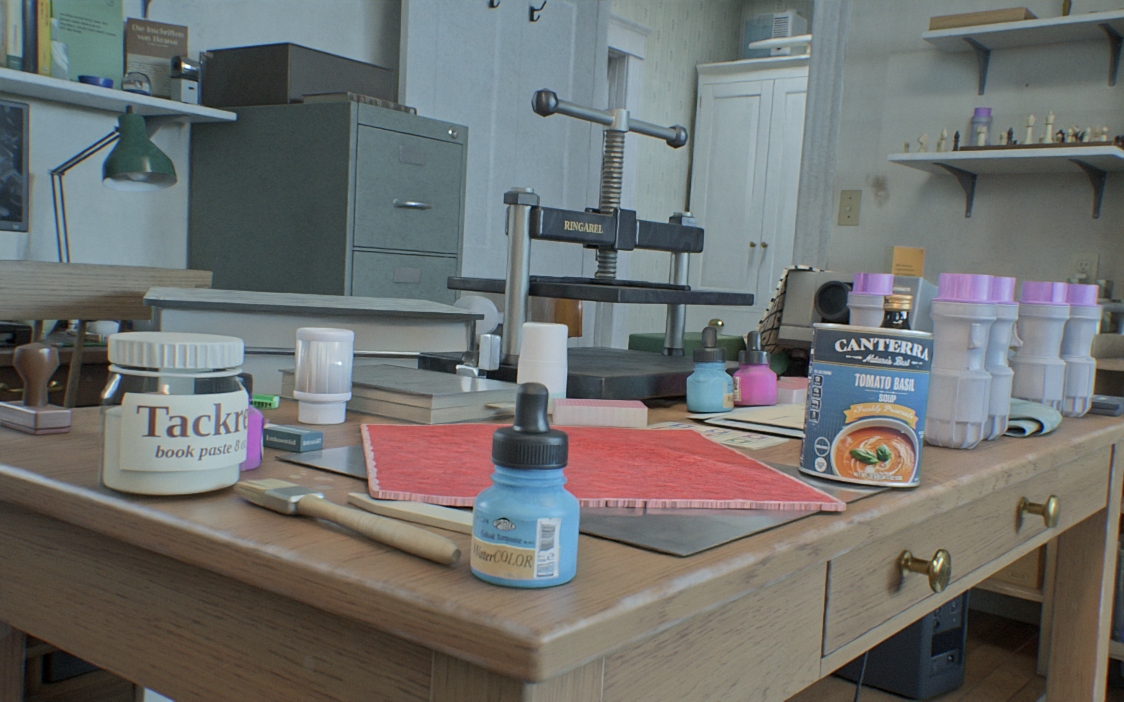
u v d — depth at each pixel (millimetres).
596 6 4001
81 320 1756
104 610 684
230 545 550
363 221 2637
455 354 1235
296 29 3228
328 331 908
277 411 979
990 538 1019
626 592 488
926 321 1396
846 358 774
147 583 655
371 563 511
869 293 1290
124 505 610
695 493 685
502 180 3699
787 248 5549
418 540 521
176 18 2925
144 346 608
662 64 5671
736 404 1229
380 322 1503
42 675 2328
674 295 1184
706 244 5843
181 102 2715
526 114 3777
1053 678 1470
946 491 816
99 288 1758
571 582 498
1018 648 2906
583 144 4018
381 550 534
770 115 5590
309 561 515
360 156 2612
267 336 1452
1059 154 2715
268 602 585
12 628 838
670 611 507
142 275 1815
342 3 3353
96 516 625
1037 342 1263
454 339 1542
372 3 3447
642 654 549
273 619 583
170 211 2956
